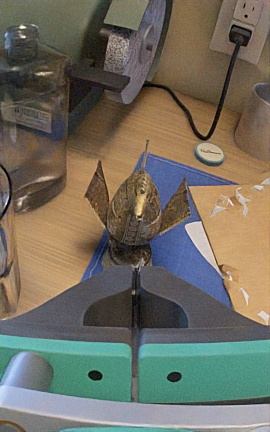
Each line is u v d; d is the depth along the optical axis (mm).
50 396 51
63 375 66
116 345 68
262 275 354
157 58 455
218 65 517
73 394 68
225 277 342
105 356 65
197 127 511
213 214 391
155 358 65
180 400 69
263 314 323
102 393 68
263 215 410
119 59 325
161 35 440
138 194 225
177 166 445
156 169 435
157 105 531
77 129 463
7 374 58
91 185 278
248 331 73
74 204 381
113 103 516
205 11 459
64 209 375
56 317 96
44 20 339
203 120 526
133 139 468
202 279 346
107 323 114
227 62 508
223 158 463
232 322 95
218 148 475
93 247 351
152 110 520
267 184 448
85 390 68
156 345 68
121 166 430
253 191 430
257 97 437
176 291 117
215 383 67
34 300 304
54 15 337
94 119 483
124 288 118
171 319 111
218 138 503
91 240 356
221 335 72
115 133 470
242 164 474
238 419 50
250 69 504
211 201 407
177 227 382
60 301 106
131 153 449
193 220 391
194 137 493
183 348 67
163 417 50
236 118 549
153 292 115
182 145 477
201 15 465
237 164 472
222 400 69
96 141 453
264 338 70
